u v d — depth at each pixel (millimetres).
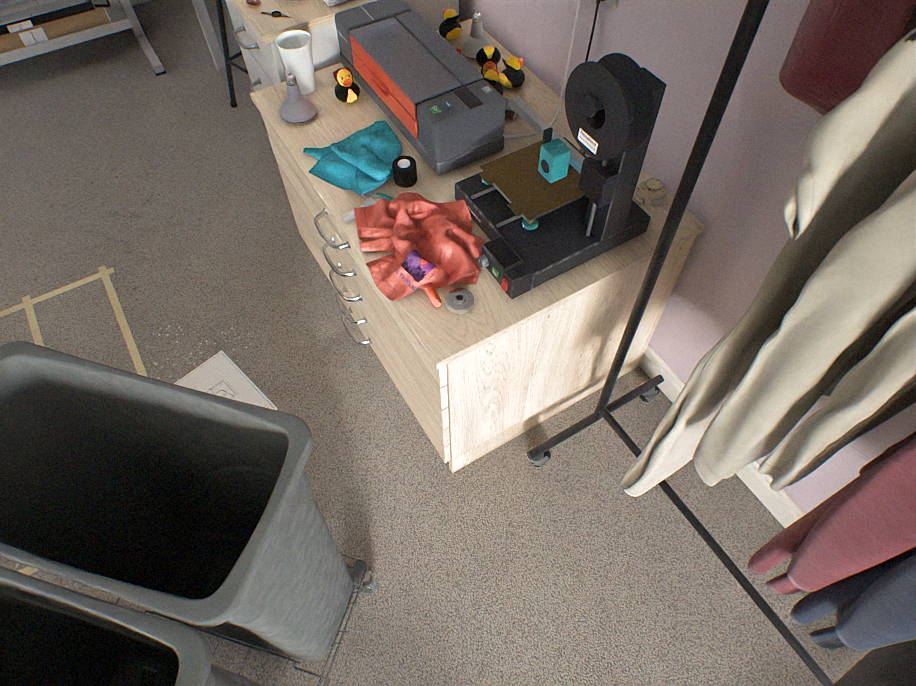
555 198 1319
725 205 1353
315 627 1203
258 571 828
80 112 2620
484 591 1567
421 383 1464
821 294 598
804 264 744
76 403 1030
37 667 1126
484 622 1528
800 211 584
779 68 1102
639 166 1172
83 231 2246
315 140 1570
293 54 1567
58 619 1111
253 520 1347
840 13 678
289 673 1467
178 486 1302
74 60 2826
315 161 1527
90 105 2646
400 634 1513
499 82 1701
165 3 3089
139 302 2070
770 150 1193
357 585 1466
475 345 1236
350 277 1653
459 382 1346
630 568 1597
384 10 1624
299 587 1024
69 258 2176
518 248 1297
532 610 1542
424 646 1499
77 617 950
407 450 1777
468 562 1606
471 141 1457
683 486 1717
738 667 1472
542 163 1222
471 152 1484
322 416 1837
